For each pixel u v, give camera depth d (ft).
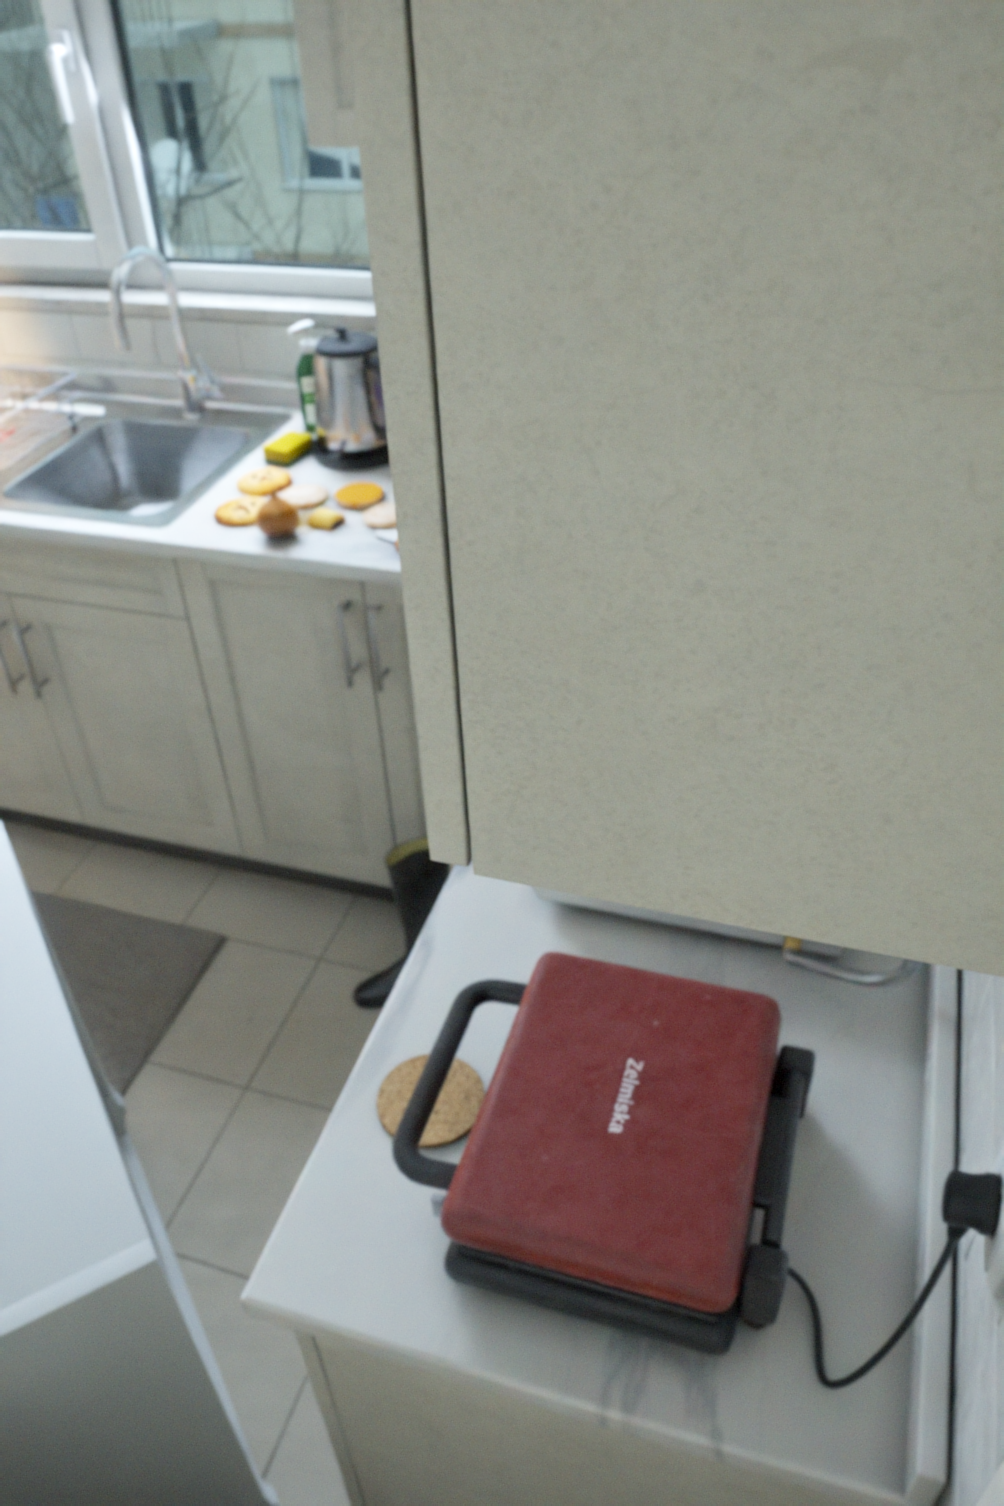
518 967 3.888
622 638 1.304
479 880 4.224
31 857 8.800
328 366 6.791
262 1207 6.428
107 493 8.029
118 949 7.983
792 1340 2.875
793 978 3.804
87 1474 4.039
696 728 1.347
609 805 1.460
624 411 1.142
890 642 1.205
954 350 1.014
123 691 7.480
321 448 7.157
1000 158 0.915
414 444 1.241
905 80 0.903
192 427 7.779
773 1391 2.779
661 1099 3.035
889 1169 3.240
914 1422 2.613
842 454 1.101
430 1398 3.058
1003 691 1.198
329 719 7.067
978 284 0.976
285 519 6.275
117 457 8.033
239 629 6.848
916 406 1.053
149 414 7.947
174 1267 6.075
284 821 7.765
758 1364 2.832
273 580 6.541
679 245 1.032
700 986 3.335
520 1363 2.858
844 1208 3.152
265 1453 5.406
